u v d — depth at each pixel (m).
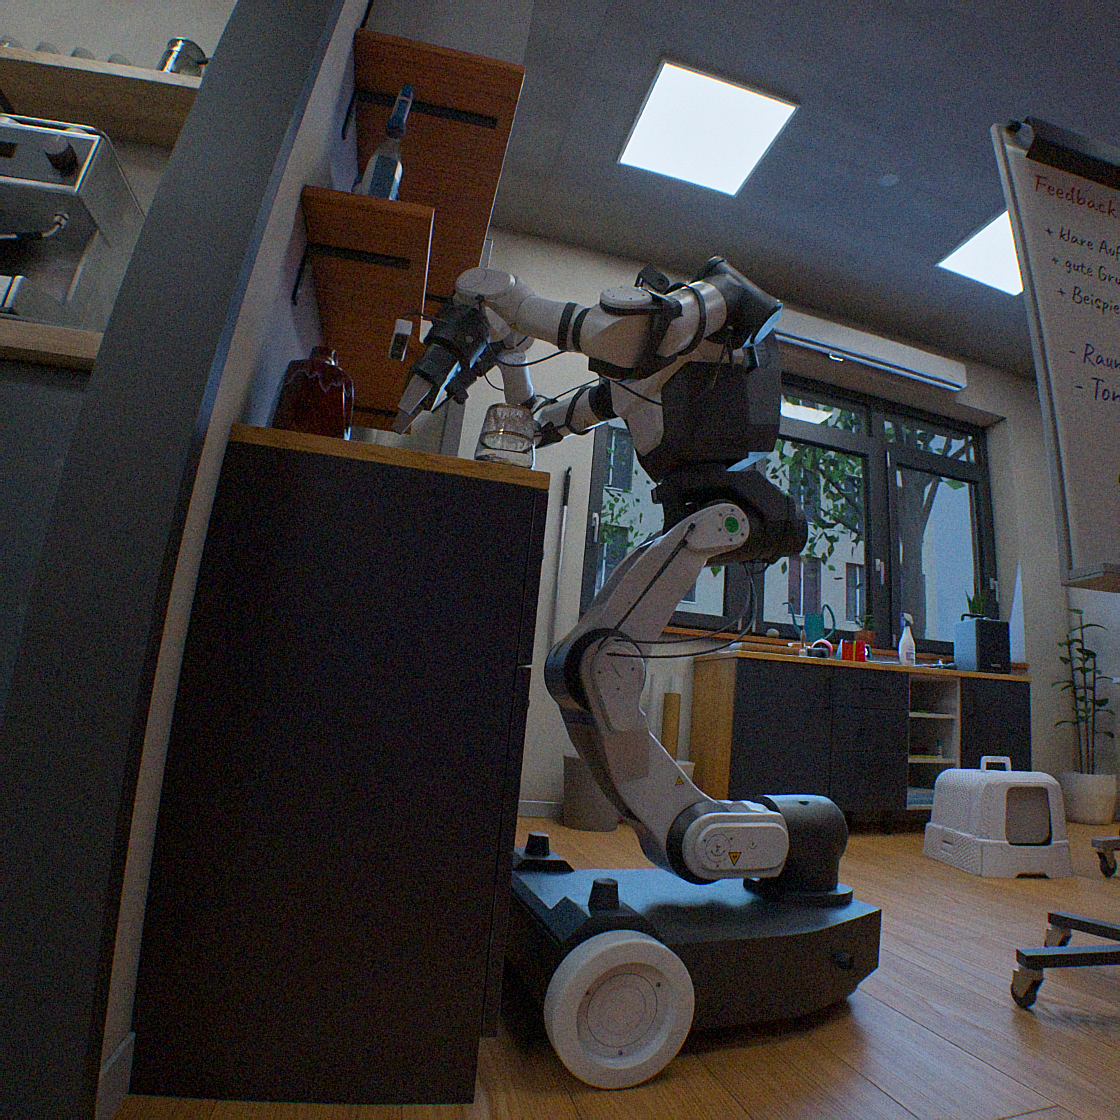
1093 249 1.241
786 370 4.062
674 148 2.880
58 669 0.572
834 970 0.991
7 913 0.514
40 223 1.026
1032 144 1.255
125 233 1.139
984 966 1.233
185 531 0.707
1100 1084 0.766
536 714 3.057
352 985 0.712
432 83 1.114
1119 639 3.657
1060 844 2.075
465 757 0.805
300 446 0.837
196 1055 0.652
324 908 0.725
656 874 1.318
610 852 2.303
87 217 1.012
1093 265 1.229
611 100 2.682
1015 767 3.142
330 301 1.212
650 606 1.182
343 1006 0.704
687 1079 0.802
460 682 0.824
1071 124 2.432
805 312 3.983
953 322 3.934
